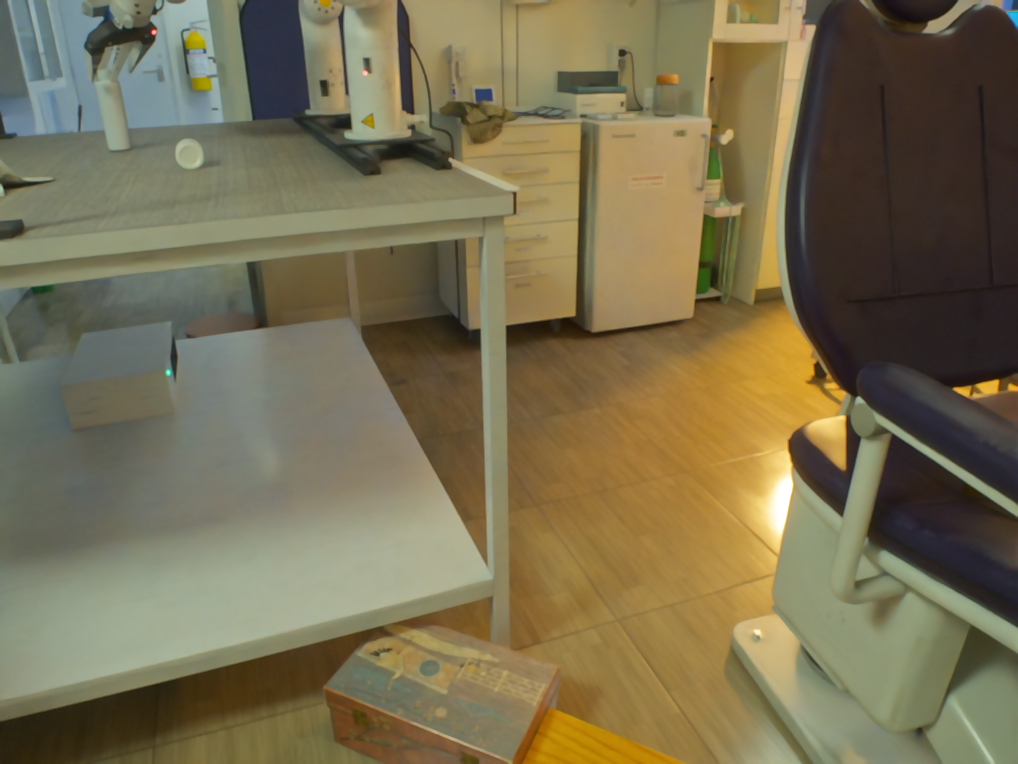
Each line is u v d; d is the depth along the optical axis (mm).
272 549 1361
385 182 1100
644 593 1570
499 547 1259
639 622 1490
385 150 1454
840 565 809
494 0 2777
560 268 2788
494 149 2514
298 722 1270
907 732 1188
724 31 2708
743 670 1367
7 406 1925
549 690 1168
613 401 2422
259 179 1151
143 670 1100
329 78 1845
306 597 1240
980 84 970
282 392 1987
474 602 1551
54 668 1089
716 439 2181
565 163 2624
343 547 1365
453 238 1007
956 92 966
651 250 2850
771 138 2991
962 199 980
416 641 1257
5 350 2722
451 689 1163
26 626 1171
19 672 1080
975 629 984
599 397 2451
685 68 2895
